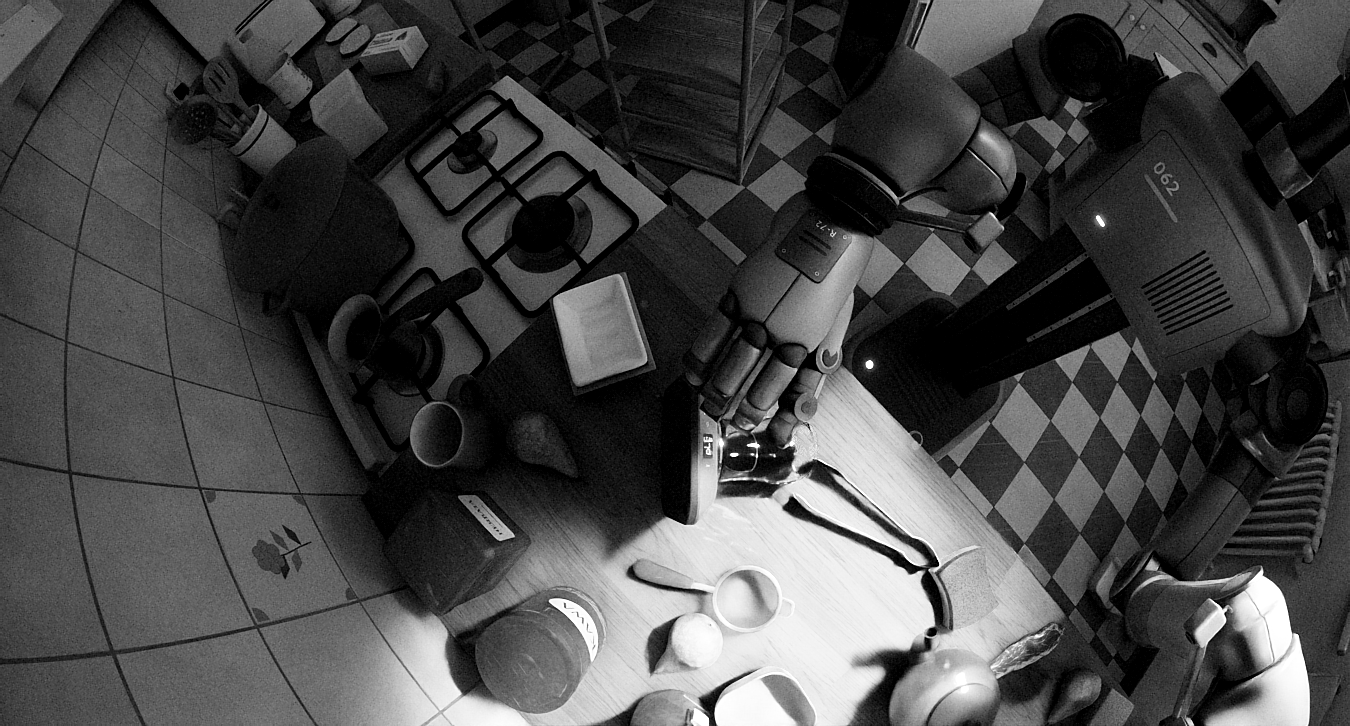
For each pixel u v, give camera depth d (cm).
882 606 46.1
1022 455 132.7
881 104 23.0
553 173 68.3
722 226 158.6
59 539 9.2
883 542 46.2
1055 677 40.8
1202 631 12.4
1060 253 63.4
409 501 51.9
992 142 23.0
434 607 36.9
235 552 27.0
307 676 25.0
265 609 26.1
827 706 43.4
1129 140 29.2
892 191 25.3
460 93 71.7
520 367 55.4
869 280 150.9
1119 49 26.0
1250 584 11.0
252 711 17.5
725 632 46.6
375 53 67.2
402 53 67.9
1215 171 21.3
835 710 43.2
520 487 51.8
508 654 34.8
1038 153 162.6
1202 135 21.3
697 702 43.1
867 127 23.9
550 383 54.7
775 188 161.5
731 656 45.9
